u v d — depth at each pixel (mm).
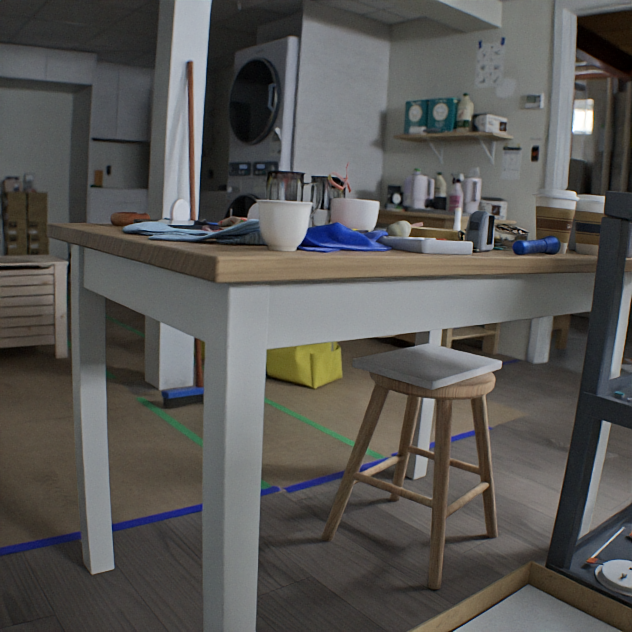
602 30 4189
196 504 1625
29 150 5683
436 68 3888
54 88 5493
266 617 1171
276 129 3864
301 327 774
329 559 1402
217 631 784
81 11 4018
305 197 3993
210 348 732
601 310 1002
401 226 1021
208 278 643
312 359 2738
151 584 1247
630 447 2185
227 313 695
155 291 873
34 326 2871
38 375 2648
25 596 1145
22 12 3971
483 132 3414
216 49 5180
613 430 2372
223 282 638
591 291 1231
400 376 1316
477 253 960
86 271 1124
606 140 5082
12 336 2813
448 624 925
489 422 2423
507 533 1548
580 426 1045
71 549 1343
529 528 1575
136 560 1332
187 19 2344
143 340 3453
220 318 708
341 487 1464
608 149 5087
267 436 2157
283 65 3809
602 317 1002
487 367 1419
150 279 885
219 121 6114
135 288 933
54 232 1117
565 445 2196
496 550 1463
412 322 899
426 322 918
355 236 848
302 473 1872
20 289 2798
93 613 1125
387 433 2253
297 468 1906
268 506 1648
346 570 1359
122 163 6308
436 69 3889
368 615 1195
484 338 3679
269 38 4267
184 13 2331
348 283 809
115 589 1214
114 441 2002
